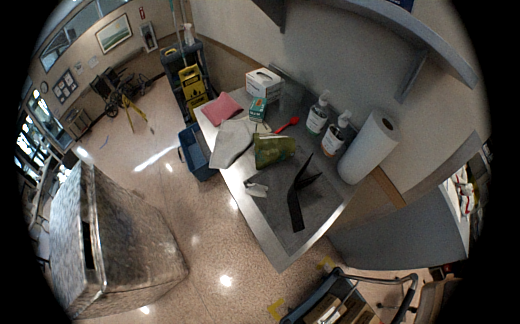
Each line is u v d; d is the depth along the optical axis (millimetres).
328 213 359
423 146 202
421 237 245
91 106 1890
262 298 790
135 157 1559
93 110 1988
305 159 466
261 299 785
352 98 398
